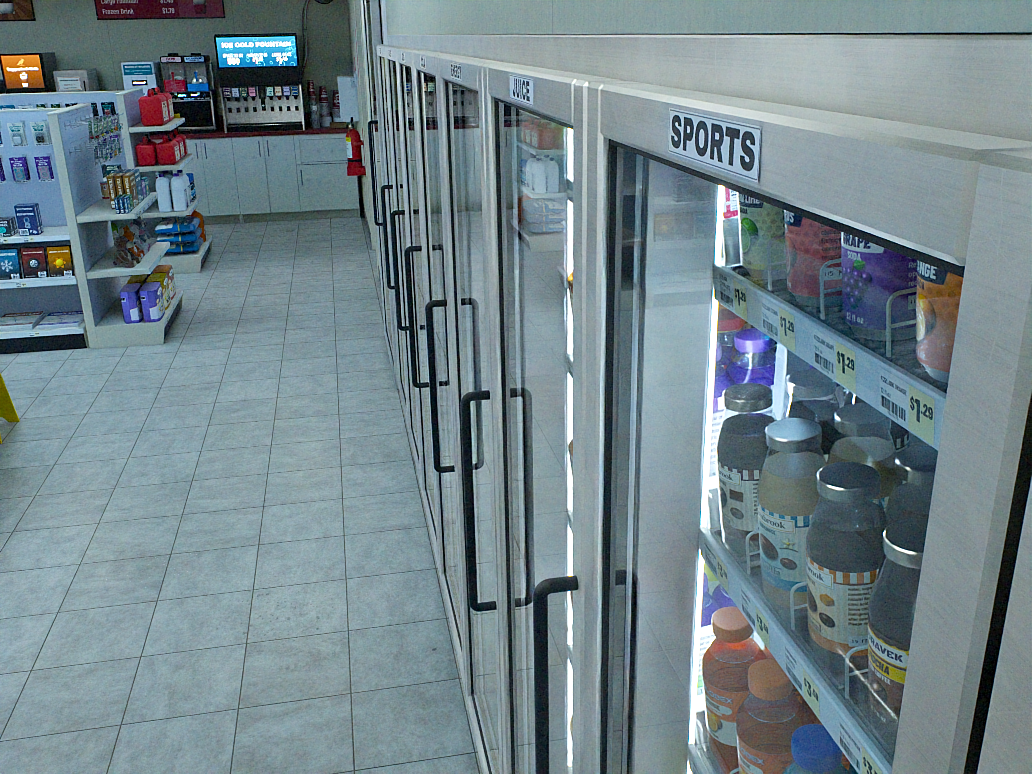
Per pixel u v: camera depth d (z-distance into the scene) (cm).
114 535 370.2
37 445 453.7
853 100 52.2
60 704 276.7
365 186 905.5
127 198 572.3
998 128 41.1
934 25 44.9
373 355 572.1
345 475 417.1
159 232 767.3
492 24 161.1
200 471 423.5
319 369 549.8
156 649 300.8
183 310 673.6
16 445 454.1
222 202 967.7
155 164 760.2
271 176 968.5
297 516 382.3
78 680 286.9
